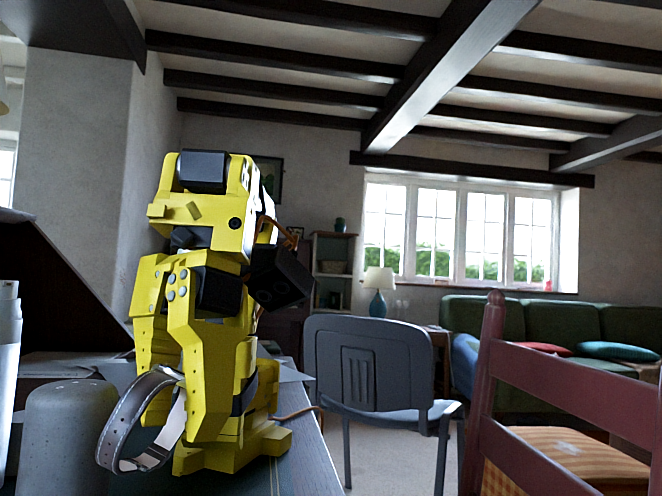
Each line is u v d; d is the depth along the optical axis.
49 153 2.182
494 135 3.739
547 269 4.358
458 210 4.230
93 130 2.221
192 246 0.267
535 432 1.615
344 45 2.474
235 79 2.951
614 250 4.158
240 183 0.281
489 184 4.255
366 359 1.457
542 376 0.570
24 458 0.238
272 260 0.316
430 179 4.188
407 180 4.147
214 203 0.272
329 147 3.777
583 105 2.886
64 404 0.238
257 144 3.680
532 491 0.553
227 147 3.639
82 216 2.189
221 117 3.645
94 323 0.865
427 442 2.612
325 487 0.352
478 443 0.703
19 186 2.152
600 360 3.294
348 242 3.707
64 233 2.171
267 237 0.425
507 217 4.291
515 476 0.593
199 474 0.361
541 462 0.538
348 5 2.101
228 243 0.264
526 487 0.566
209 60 2.744
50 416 0.236
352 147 3.810
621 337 3.786
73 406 0.239
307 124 3.535
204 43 2.476
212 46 2.482
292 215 3.692
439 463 1.454
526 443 0.581
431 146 3.927
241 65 2.783
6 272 0.846
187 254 0.261
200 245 0.266
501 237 4.296
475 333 3.568
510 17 1.794
